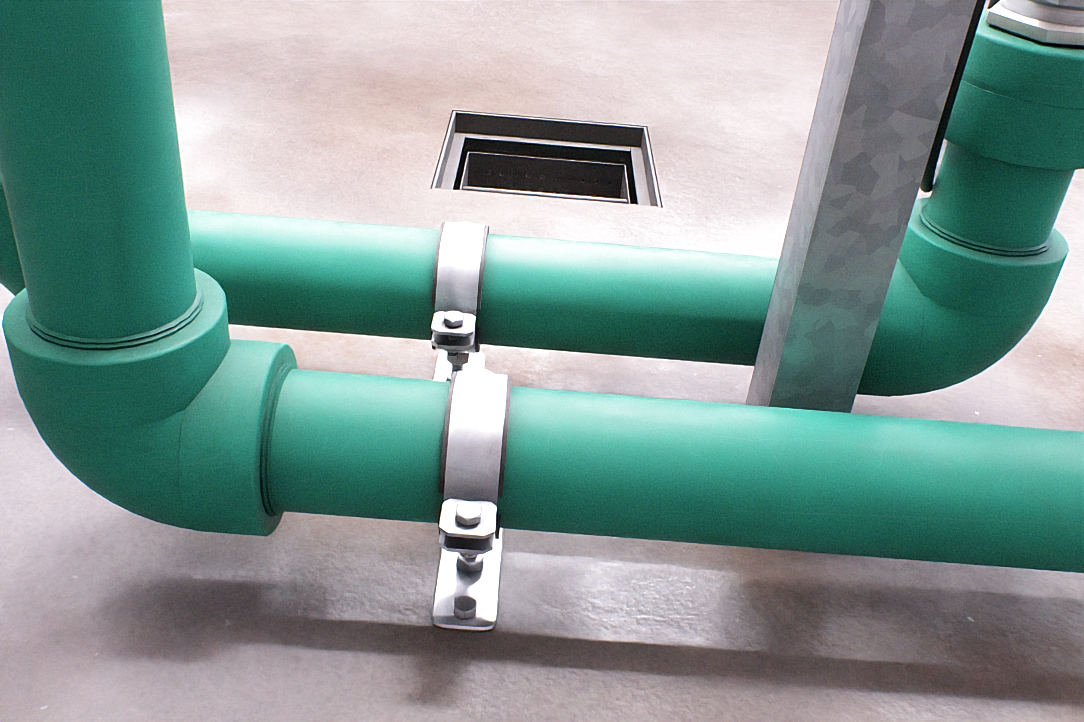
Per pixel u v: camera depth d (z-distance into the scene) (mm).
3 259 528
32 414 406
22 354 385
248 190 834
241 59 1112
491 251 551
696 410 437
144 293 384
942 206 530
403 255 547
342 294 546
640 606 476
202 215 558
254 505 415
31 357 382
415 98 1054
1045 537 426
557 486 421
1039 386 670
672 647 457
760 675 447
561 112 1052
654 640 460
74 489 515
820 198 438
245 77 1064
